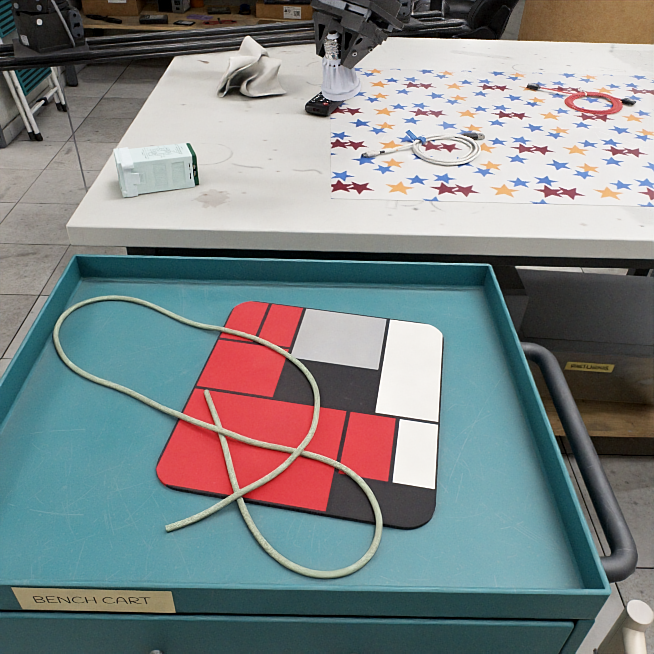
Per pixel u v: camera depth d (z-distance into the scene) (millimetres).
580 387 1448
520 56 1365
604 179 894
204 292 686
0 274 2059
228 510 471
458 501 482
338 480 490
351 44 718
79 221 766
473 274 694
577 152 966
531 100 1144
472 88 1188
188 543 449
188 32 1375
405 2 1422
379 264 686
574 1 2304
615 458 1522
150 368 589
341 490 483
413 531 461
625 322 1374
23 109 2811
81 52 1220
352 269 691
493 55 1365
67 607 407
